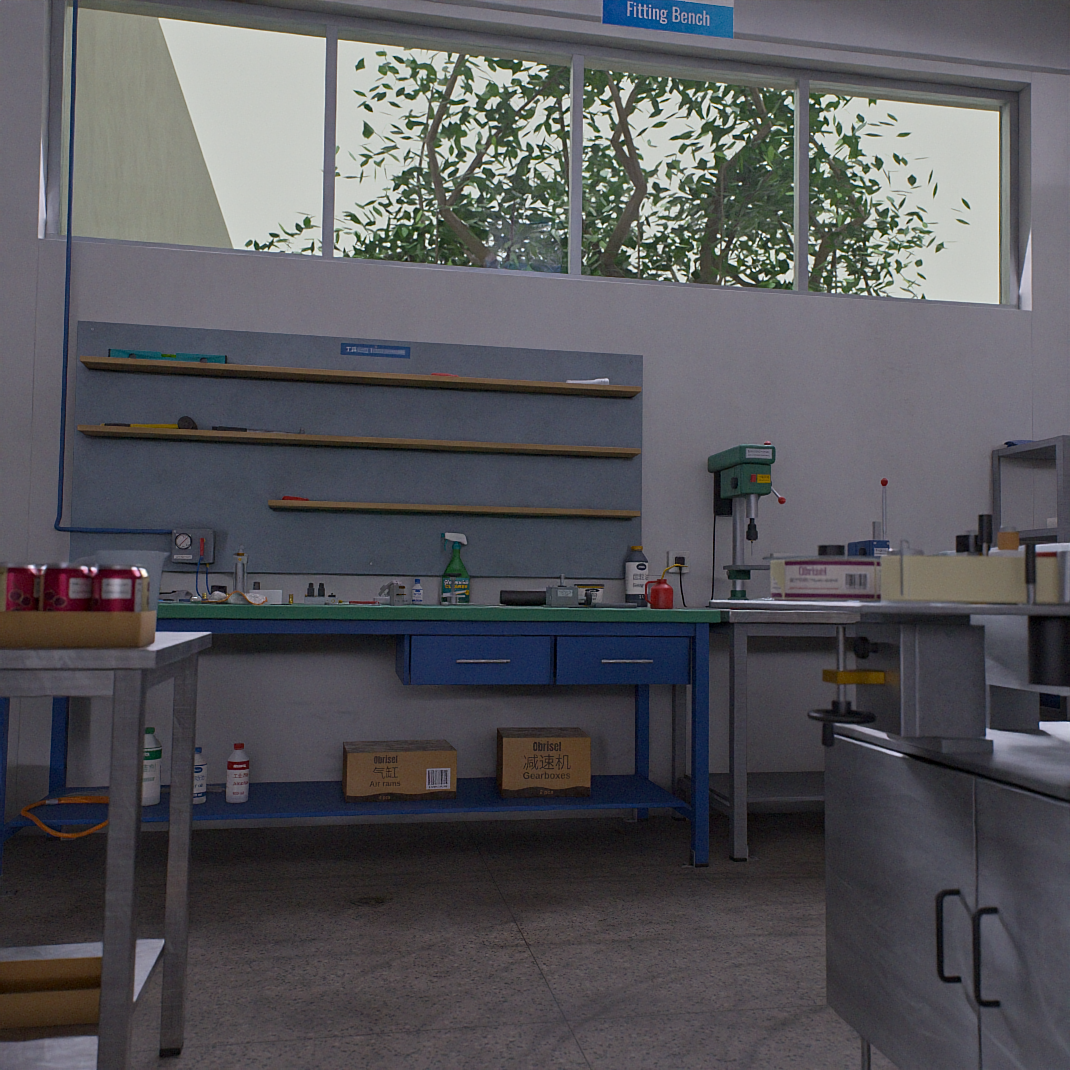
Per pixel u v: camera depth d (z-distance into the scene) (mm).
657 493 4047
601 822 3851
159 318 3727
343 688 3782
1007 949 1341
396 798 3317
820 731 4125
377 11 3960
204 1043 1947
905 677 1523
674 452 4069
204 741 3682
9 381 3622
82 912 2723
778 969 2366
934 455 4281
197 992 2190
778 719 4094
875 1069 1879
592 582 3979
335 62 3974
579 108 4150
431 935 2561
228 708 3703
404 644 3149
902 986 1584
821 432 4191
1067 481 3880
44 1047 1482
